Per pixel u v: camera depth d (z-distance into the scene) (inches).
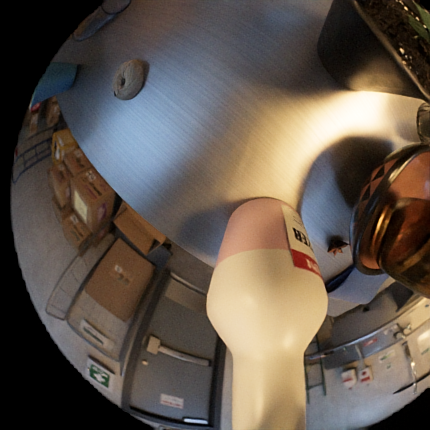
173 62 3.49
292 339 2.13
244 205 5.72
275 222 4.44
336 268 8.26
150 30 2.42
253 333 2.16
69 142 23.04
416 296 23.31
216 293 2.85
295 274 2.91
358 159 5.22
